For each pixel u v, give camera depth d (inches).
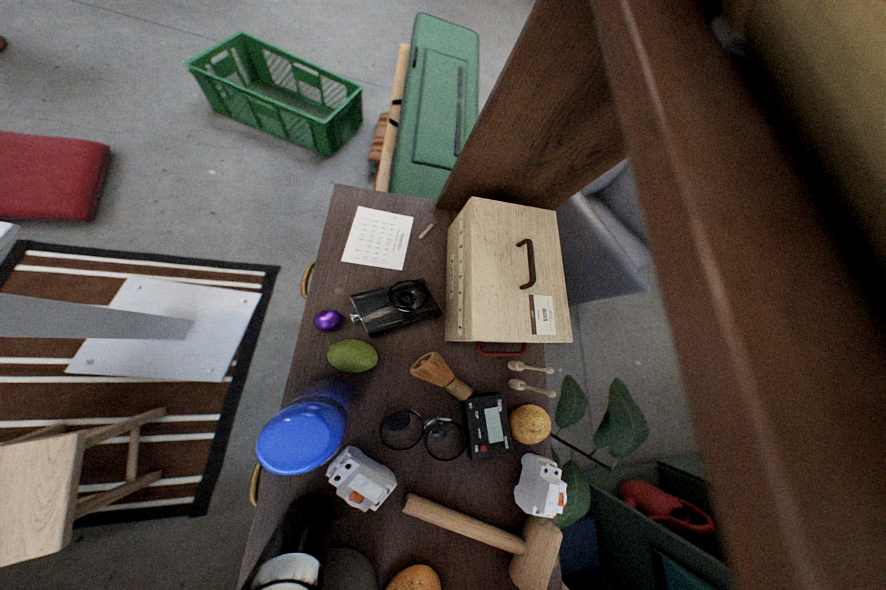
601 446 22.31
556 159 15.37
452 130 35.48
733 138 4.65
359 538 13.43
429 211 21.00
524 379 18.66
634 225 45.66
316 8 68.78
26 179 36.95
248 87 55.20
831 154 4.34
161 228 42.80
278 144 53.33
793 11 4.62
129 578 30.50
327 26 67.78
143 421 32.45
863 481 2.81
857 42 3.86
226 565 32.91
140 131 46.74
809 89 4.51
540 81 10.92
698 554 28.36
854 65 3.91
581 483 22.54
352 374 15.75
